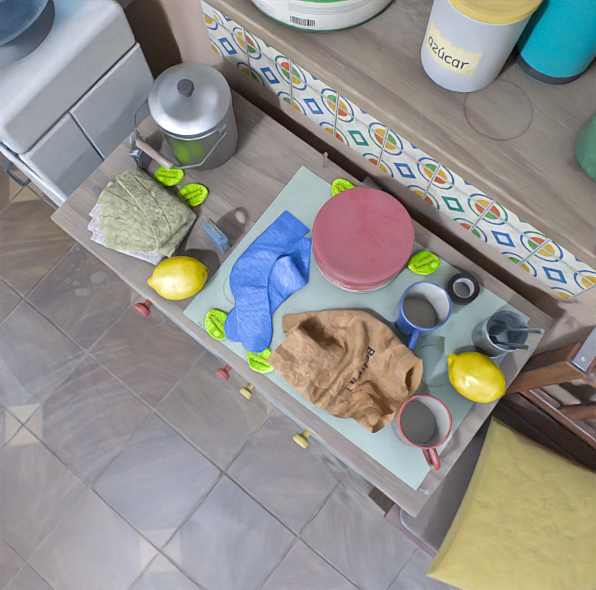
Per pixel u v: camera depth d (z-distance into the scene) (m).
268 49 0.976
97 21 0.980
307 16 0.530
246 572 1.622
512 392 1.220
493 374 0.894
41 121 1.010
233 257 1.022
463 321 0.985
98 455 1.711
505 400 1.342
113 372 1.774
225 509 1.667
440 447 0.933
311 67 0.552
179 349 1.790
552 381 1.011
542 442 1.264
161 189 1.023
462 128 0.526
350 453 0.934
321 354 0.927
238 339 0.981
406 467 0.926
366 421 0.873
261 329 0.983
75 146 1.132
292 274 0.985
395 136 0.928
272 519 1.658
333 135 1.072
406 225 0.949
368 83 0.539
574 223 0.500
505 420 1.276
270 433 1.720
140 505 1.673
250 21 0.560
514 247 0.961
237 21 0.575
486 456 1.187
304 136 1.184
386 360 0.937
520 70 0.541
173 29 1.190
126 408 1.746
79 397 1.756
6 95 0.944
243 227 1.037
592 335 0.913
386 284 0.989
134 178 1.035
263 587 1.612
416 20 0.556
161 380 1.766
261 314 0.989
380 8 0.546
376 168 1.083
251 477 1.688
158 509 1.670
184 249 1.028
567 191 0.508
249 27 0.569
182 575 1.622
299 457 1.701
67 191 1.203
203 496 1.679
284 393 0.960
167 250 0.995
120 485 1.689
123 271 1.019
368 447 0.935
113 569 1.628
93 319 1.819
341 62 0.545
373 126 0.949
